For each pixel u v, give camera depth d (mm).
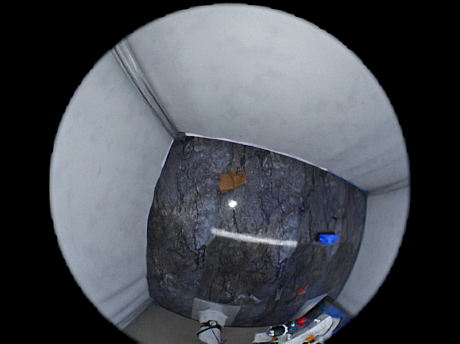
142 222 456
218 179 536
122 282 213
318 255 447
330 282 384
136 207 401
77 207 90
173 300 398
